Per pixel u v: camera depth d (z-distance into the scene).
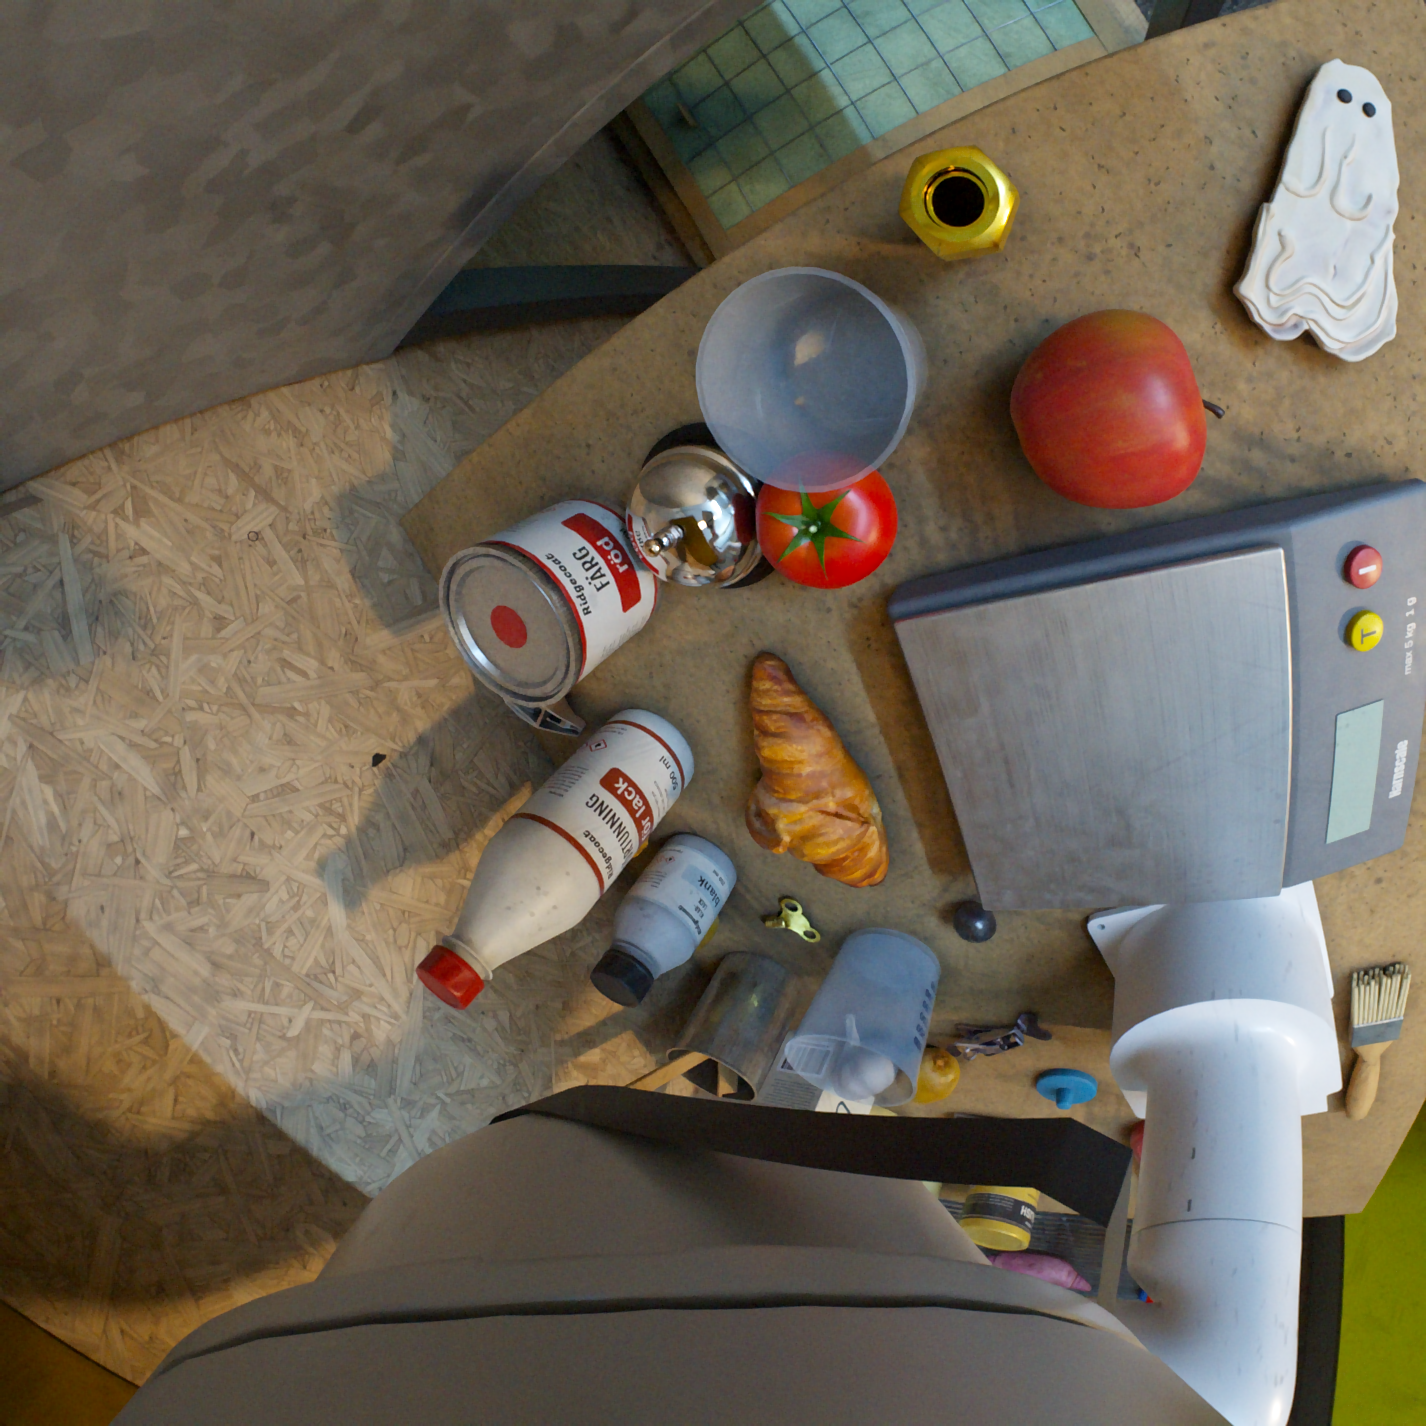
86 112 0.089
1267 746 0.203
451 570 0.300
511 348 0.534
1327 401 0.161
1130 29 0.390
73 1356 0.139
